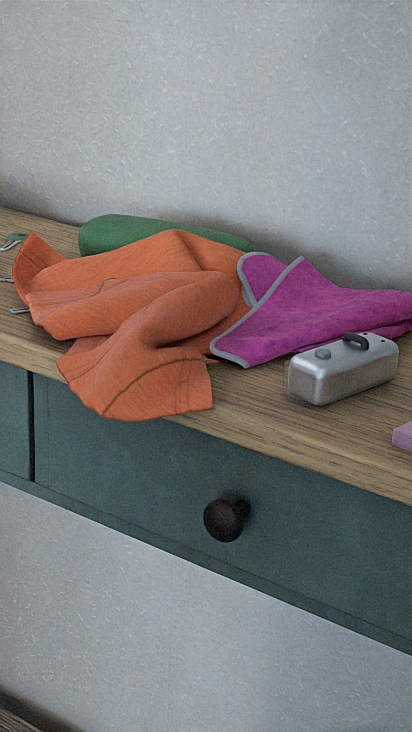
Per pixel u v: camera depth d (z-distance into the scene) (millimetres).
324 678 1190
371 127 985
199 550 878
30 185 1224
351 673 1168
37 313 932
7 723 1442
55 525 1354
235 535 817
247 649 1239
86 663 1394
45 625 1417
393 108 969
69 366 869
